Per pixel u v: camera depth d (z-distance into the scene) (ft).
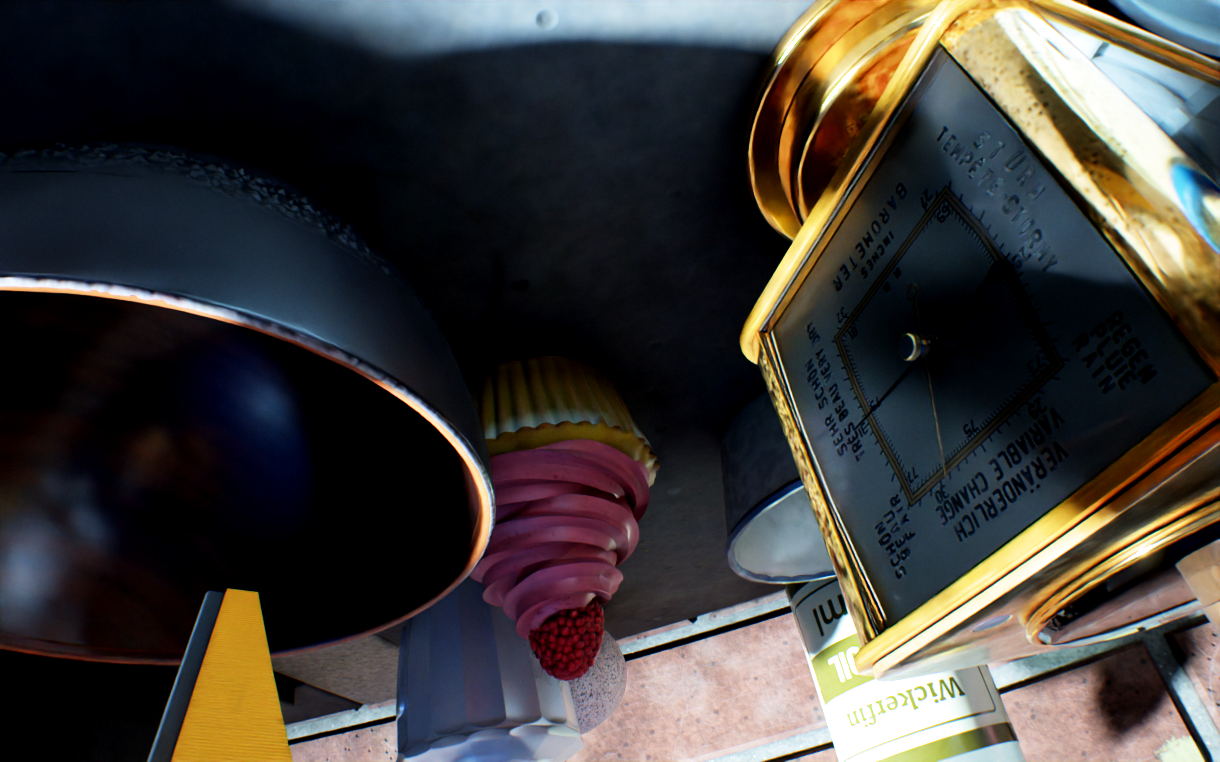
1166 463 0.243
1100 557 0.299
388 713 1.515
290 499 0.567
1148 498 0.252
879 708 0.933
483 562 0.626
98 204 0.269
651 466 0.713
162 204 0.284
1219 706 1.077
